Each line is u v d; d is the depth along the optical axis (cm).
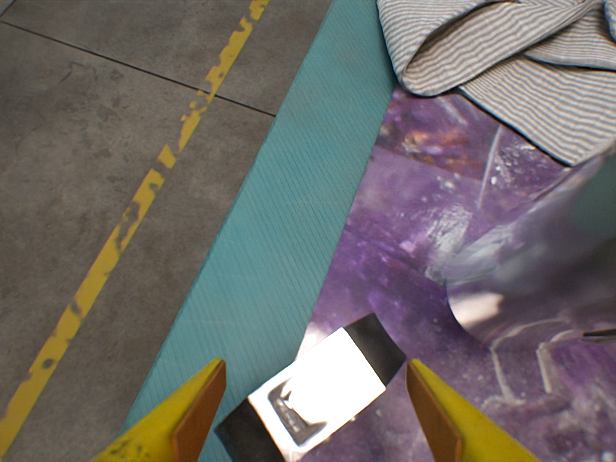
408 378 14.2
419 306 19.9
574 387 18.9
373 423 17.9
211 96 118.9
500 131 24.1
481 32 24.4
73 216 102.9
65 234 101.0
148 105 116.6
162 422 9.9
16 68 118.8
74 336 92.3
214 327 19.1
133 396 88.4
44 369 89.3
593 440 18.1
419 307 19.9
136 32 126.4
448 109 24.5
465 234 21.5
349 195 22.1
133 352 91.7
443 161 23.1
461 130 24.0
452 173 22.8
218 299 19.6
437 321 19.7
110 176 107.6
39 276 96.8
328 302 19.7
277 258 20.6
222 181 108.9
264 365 18.6
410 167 22.8
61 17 126.9
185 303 19.5
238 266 20.3
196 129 114.5
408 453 17.5
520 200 22.4
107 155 109.9
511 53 24.0
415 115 24.2
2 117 112.4
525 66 25.4
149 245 101.2
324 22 26.8
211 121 115.8
